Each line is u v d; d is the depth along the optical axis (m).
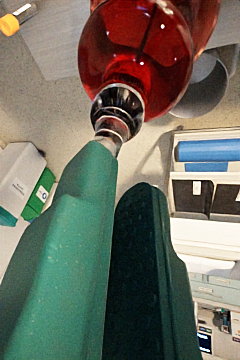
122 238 0.066
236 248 0.799
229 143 1.208
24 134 1.929
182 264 0.057
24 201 1.909
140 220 0.064
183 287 0.052
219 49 1.008
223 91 0.853
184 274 0.055
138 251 0.058
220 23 0.250
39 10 0.285
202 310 2.544
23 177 1.891
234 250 0.798
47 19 0.292
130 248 0.061
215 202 1.241
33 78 1.399
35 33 0.312
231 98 1.190
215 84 0.944
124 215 0.072
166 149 1.651
